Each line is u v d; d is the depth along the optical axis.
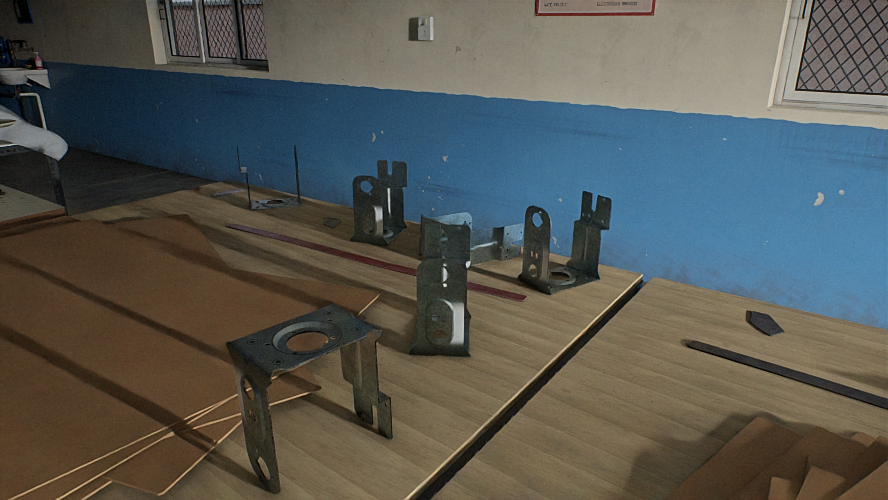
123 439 0.781
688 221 3.023
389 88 3.880
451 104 3.641
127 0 5.281
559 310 1.193
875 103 2.543
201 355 0.980
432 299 0.987
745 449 0.794
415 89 3.763
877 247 2.591
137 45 5.388
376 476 0.752
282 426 0.845
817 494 0.682
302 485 0.737
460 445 0.809
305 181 4.602
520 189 3.531
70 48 6.090
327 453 0.792
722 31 2.699
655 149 3.016
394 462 0.777
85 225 1.606
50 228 1.581
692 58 2.801
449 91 3.623
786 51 2.669
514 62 3.325
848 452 0.776
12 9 6.577
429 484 0.758
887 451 0.774
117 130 6.012
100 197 4.775
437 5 3.503
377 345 1.060
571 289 1.288
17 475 0.718
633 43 2.934
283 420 0.858
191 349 0.998
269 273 1.363
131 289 1.221
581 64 3.111
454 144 3.711
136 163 5.941
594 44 3.044
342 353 0.816
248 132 4.832
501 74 3.391
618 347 1.057
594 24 3.016
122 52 5.561
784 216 2.765
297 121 4.465
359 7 3.835
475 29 3.406
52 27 6.181
